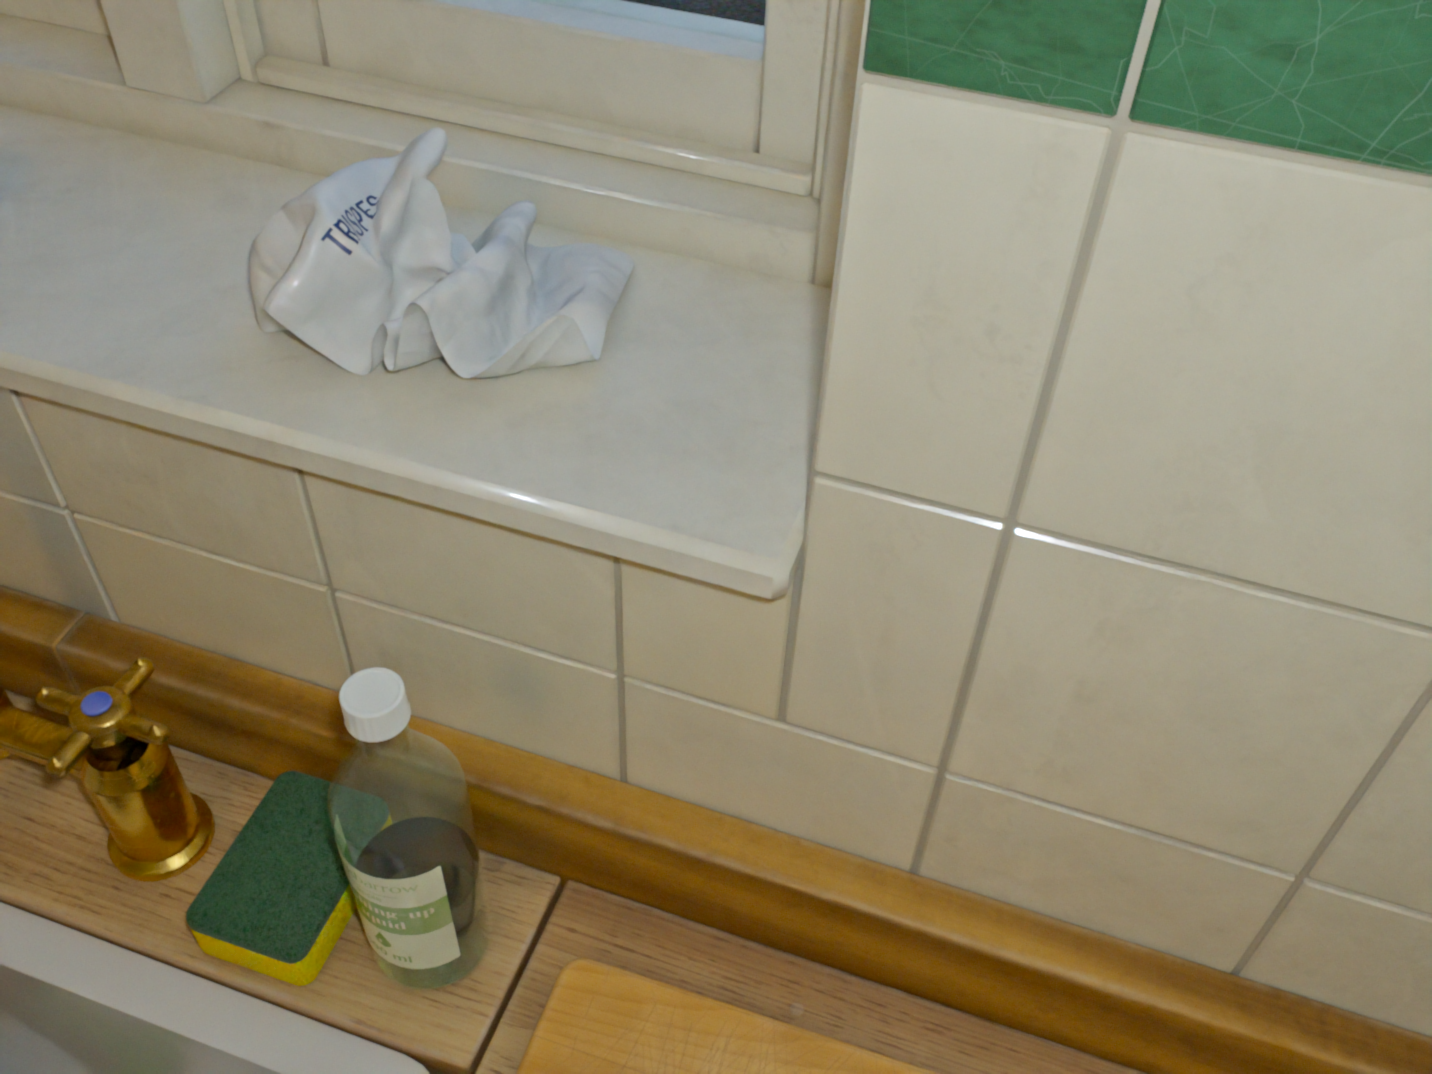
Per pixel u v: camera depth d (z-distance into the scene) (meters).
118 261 0.611
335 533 0.597
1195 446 0.410
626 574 0.547
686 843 0.631
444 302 0.524
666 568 0.504
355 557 0.604
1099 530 0.446
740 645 0.553
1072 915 0.606
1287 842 0.522
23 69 0.698
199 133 0.687
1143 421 0.410
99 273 0.604
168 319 0.581
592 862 0.666
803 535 0.500
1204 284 0.372
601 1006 0.611
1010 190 0.373
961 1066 0.619
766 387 0.560
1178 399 0.401
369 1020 0.625
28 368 0.558
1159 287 0.378
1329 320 0.367
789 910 0.632
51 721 0.658
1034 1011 0.619
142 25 0.651
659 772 0.642
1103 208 0.368
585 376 0.561
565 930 0.662
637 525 0.499
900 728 0.556
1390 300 0.357
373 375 0.557
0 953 0.654
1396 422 0.382
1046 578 0.469
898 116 0.369
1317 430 0.392
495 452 0.525
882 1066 0.595
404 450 0.524
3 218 0.634
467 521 0.559
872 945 0.628
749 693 0.574
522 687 0.631
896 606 0.505
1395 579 0.419
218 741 0.715
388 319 0.562
